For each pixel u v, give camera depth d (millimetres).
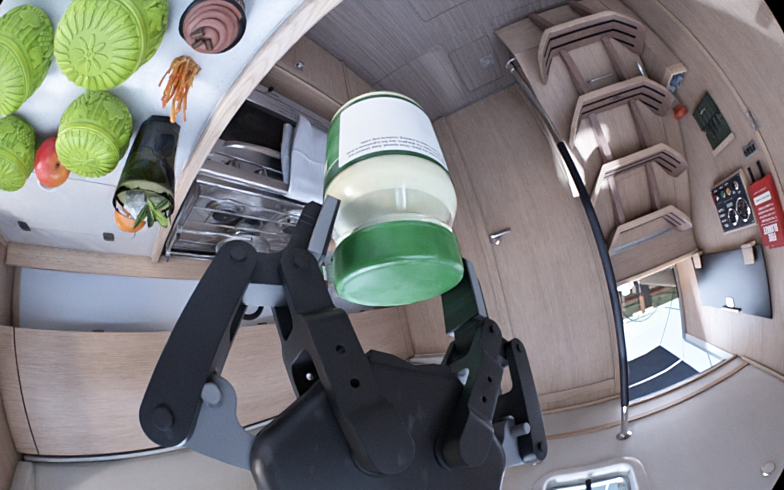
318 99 871
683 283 935
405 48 1033
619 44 592
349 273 101
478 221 1424
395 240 97
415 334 1604
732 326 387
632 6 426
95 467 189
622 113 762
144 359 469
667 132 662
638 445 446
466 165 1497
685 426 328
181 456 423
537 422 80
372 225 102
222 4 116
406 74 1209
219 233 603
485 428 60
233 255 64
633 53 574
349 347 61
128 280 594
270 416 730
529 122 1266
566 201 1141
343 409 50
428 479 51
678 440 305
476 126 1466
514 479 655
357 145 118
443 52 1077
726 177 366
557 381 1070
